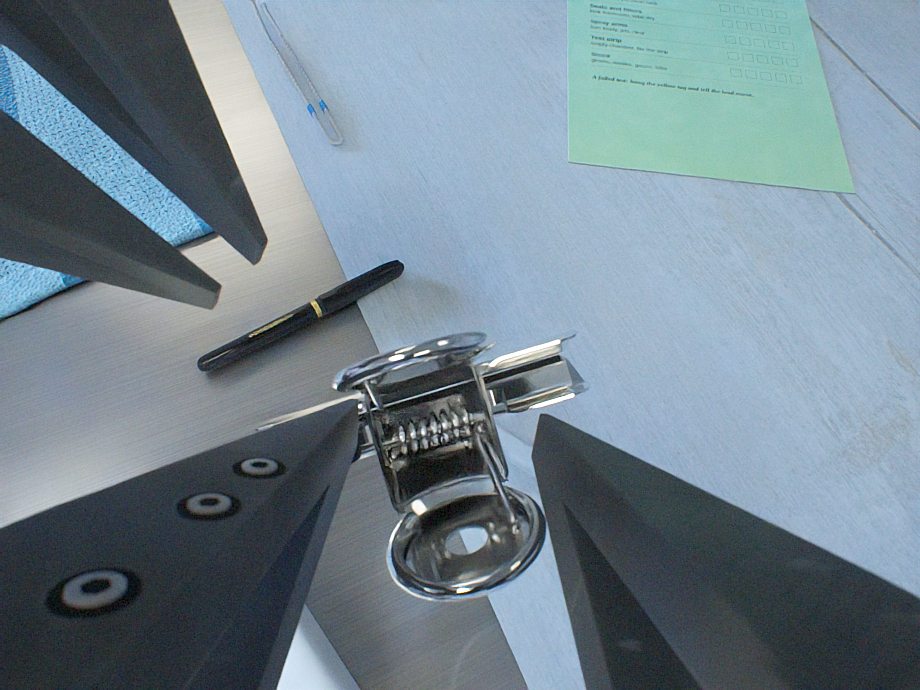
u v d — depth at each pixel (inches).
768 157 17.61
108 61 3.13
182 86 3.28
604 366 14.34
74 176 2.97
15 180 2.81
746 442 13.78
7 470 12.33
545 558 12.33
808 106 18.66
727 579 2.09
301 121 16.93
